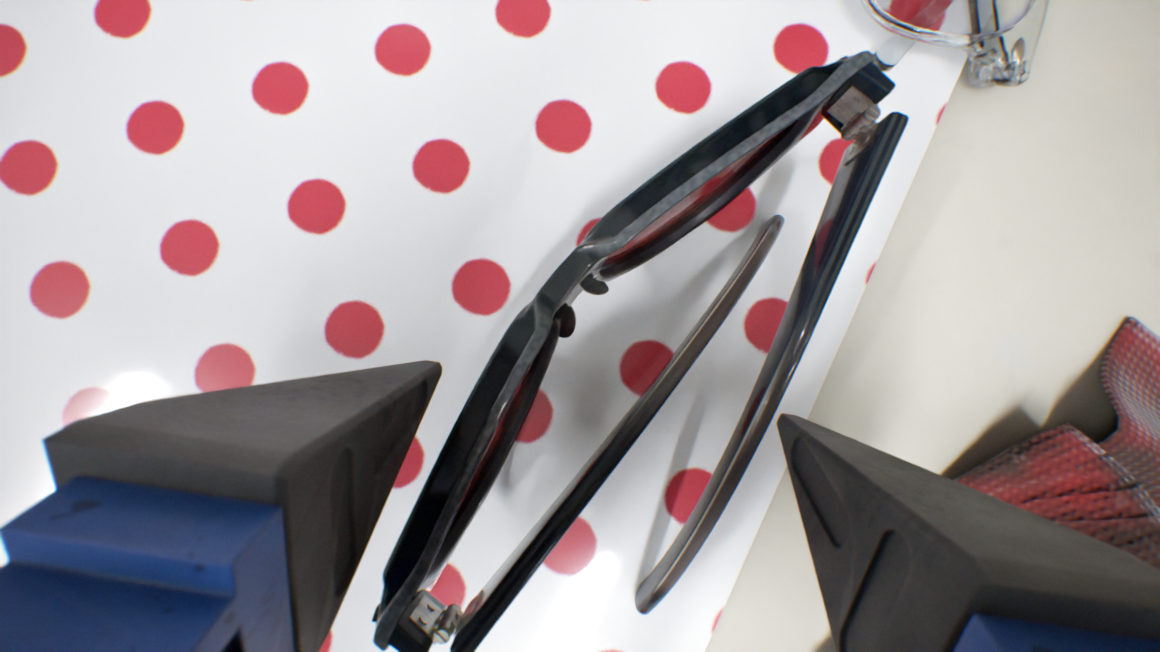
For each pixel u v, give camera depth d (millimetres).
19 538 50
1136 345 143
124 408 65
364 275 142
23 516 51
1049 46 152
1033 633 54
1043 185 148
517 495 138
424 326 141
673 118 147
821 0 151
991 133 150
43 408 138
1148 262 147
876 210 146
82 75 147
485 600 95
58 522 51
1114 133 150
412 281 142
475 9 150
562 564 136
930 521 66
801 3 151
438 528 93
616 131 147
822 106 113
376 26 149
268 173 145
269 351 140
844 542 83
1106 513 122
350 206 144
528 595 135
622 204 103
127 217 143
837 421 142
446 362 141
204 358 140
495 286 143
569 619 135
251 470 56
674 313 142
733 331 142
